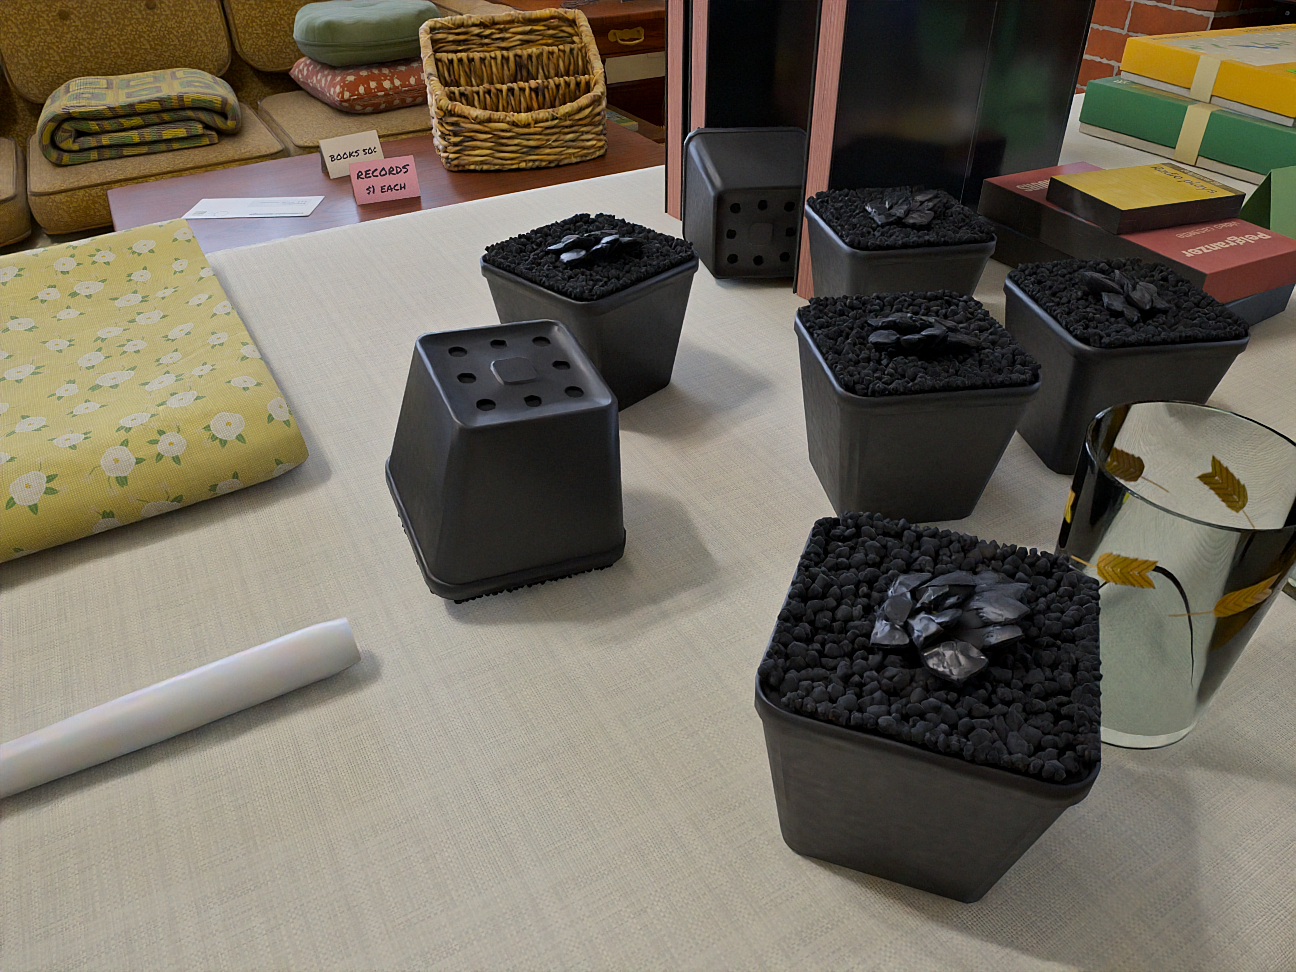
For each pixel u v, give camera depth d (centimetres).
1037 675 24.7
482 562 37.0
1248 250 56.4
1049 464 46.4
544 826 30.4
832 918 27.8
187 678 32.8
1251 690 34.7
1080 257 61.3
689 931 27.5
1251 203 66.8
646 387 51.7
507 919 27.8
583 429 35.7
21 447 42.2
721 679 35.5
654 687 35.2
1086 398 42.5
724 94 66.4
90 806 30.8
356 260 68.7
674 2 65.9
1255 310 58.5
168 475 41.9
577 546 38.9
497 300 49.4
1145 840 29.7
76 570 40.6
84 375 49.6
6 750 30.5
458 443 33.8
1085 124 95.1
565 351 38.3
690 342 57.8
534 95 185.4
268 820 30.5
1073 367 42.0
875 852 27.5
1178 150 87.6
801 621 26.7
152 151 196.0
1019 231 65.4
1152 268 47.1
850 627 26.4
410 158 172.7
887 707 23.9
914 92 57.3
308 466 47.1
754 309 61.5
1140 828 30.1
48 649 36.8
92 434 42.9
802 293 62.5
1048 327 43.2
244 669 33.3
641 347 49.2
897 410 37.6
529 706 34.5
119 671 35.8
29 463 41.0
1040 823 23.6
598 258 47.3
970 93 60.4
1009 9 64.3
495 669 36.0
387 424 50.3
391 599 39.2
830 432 41.1
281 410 45.1
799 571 27.8
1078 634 25.7
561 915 27.9
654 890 28.5
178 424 43.4
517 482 35.6
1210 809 30.6
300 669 33.9
